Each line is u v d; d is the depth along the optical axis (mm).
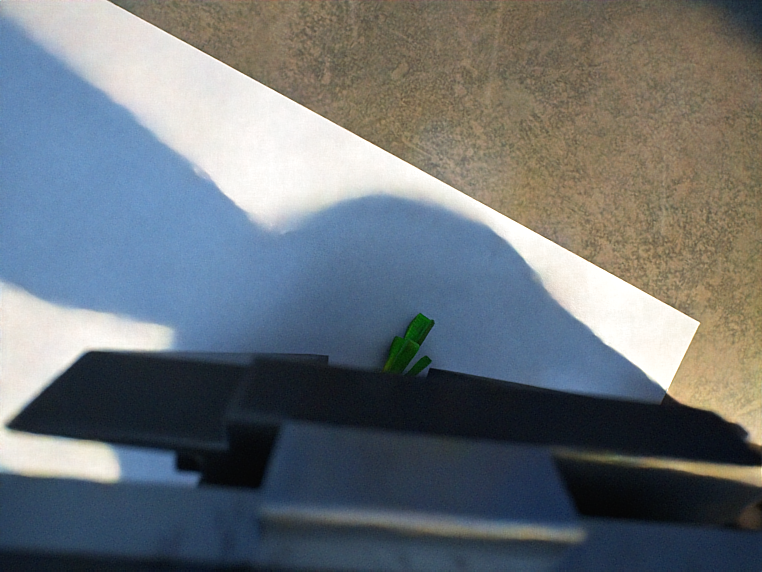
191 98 137
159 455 138
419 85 144
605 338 152
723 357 157
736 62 155
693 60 153
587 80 150
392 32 143
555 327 150
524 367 149
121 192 136
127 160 136
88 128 134
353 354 144
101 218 135
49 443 135
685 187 154
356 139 142
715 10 154
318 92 141
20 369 134
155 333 137
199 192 138
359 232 143
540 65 148
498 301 148
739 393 158
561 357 150
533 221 149
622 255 152
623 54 151
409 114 144
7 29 132
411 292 145
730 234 156
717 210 155
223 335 139
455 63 145
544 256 149
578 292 151
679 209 154
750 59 156
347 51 142
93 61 134
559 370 150
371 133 143
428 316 146
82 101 134
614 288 152
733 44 155
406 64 144
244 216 139
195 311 138
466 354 147
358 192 143
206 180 138
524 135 148
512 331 149
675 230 154
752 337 158
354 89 142
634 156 152
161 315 137
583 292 151
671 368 154
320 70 141
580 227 151
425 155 145
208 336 139
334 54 141
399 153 144
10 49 132
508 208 148
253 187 139
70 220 134
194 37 137
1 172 132
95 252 135
